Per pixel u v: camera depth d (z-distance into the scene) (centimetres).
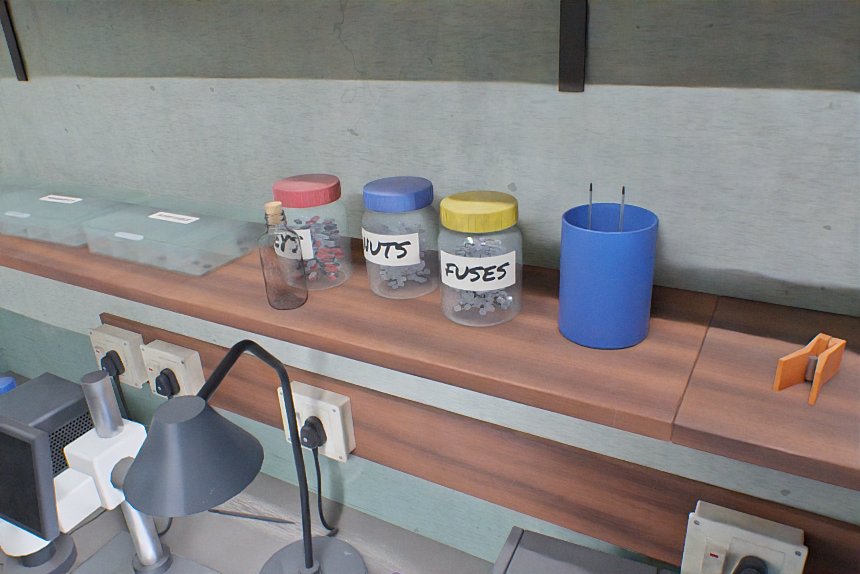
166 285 69.8
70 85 97.2
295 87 76.5
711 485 69.0
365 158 75.4
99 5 87.5
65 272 75.5
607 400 46.5
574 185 64.2
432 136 70.0
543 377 49.7
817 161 53.0
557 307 60.2
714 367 49.6
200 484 50.8
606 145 61.1
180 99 86.7
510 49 62.1
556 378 49.4
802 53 50.6
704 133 56.5
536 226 68.0
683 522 71.4
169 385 104.2
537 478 79.4
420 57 67.1
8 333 140.9
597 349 53.0
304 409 91.8
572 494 77.7
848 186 52.6
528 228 68.5
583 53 58.2
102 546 97.5
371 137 73.9
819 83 50.8
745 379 47.9
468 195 57.8
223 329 101.5
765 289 59.0
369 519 100.0
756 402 45.3
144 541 87.7
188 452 51.1
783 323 55.2
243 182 86.8
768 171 55.1
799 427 42.5
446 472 87.0
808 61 50.6
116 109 94.0
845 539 62.8
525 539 70.1
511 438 79.0
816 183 53.6
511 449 79.7
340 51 71.5
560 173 64.4
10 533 69.9
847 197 52.9
